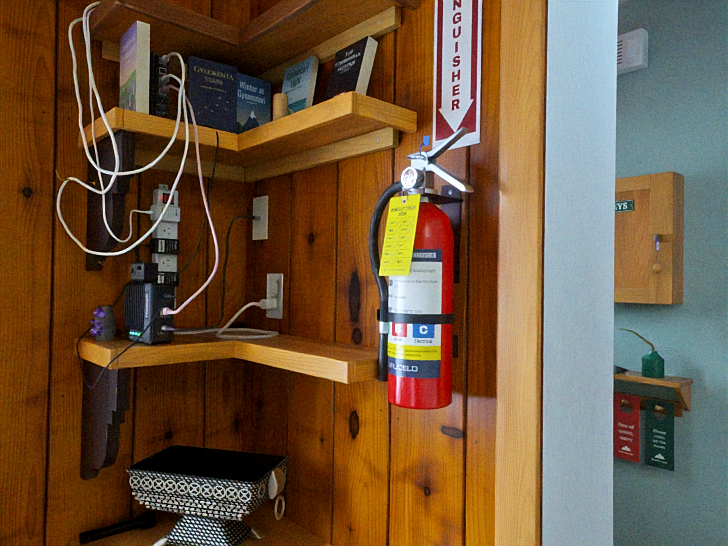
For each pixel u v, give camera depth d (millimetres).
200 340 1181
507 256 849
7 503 1113
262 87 1337
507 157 852
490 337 889
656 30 1925
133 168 1060
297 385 1293
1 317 1105
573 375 882
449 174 850
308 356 984
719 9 1785
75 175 1196
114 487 1253
